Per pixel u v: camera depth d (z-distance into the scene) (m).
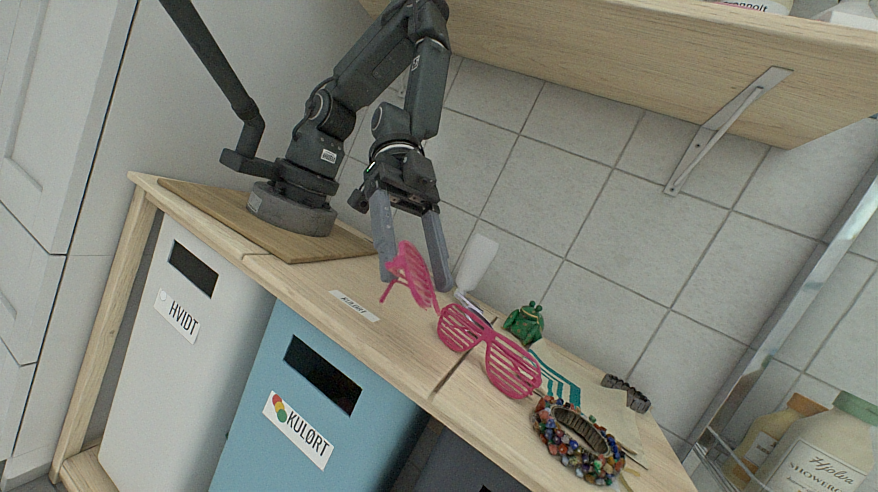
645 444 0.381
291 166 0.505
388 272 0.265
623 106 0.589
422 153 0.391
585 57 0.508
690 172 0.550
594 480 0.264
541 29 0.491
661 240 0.564
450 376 0.330
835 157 0.484
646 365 0.569
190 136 0.540
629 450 0.334
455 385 0.315
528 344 0.542
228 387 0.502
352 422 0.371
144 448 0.531
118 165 0.477
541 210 0.639
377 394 0.358
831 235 0.471
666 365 0.558
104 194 0.478
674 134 0.559
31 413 0.527
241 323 0.464
